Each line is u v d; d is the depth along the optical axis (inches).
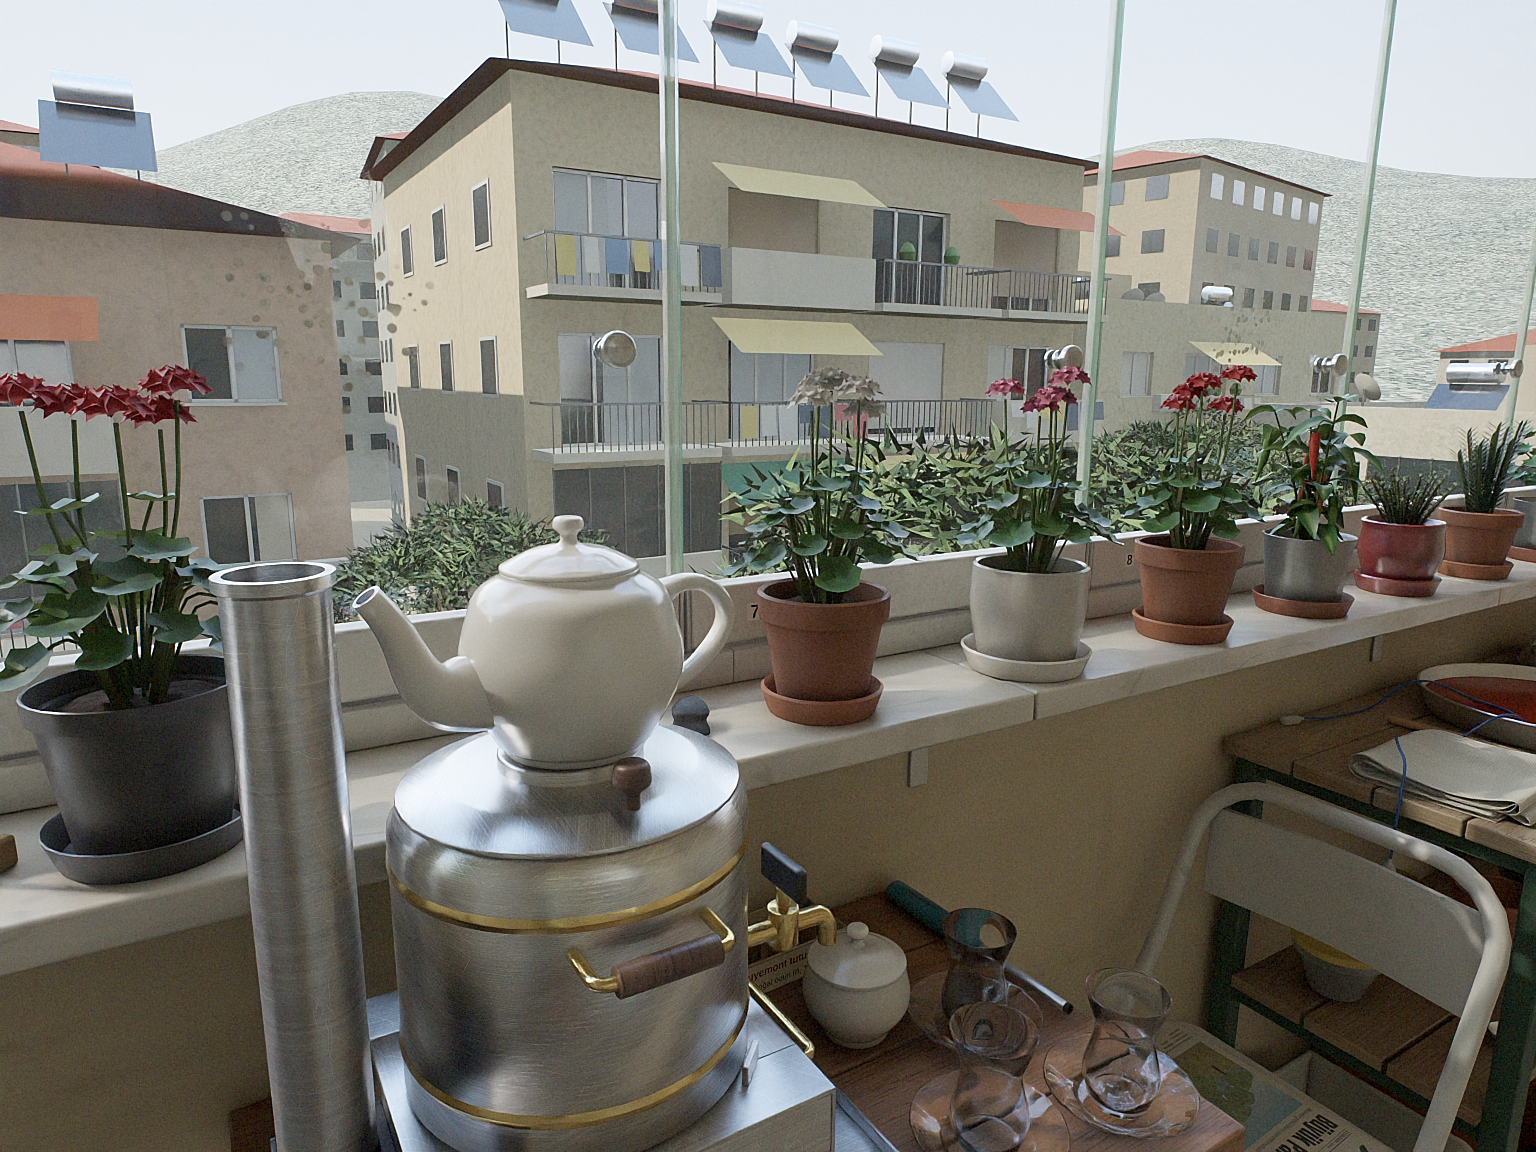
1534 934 41.45
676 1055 19.36
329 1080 18.71
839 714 33.19
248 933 28.14
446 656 31.93
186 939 27.30
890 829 40.86
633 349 32.86
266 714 17.06
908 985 31.56
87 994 26.25
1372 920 43.64
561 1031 18.24
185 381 22.98
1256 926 58.01
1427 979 41.57
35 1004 25.65
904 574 41.64
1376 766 46.23
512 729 19.12
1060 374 36.56
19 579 22.20
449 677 18.83
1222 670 43.31
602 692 18.74
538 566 19.32
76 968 26.00
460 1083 18.85
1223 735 52.63
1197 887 53.91
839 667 33.05
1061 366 43.98
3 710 25.96
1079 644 40.82
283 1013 18.25
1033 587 37.50
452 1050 18.77
